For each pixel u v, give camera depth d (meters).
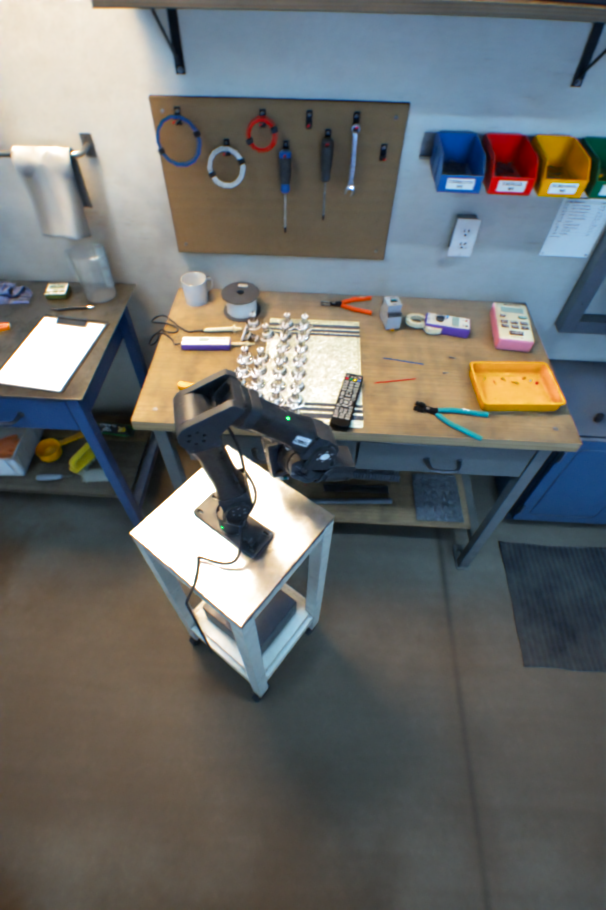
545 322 1.651
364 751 1.524
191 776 1.476
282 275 1.566
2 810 1.414
